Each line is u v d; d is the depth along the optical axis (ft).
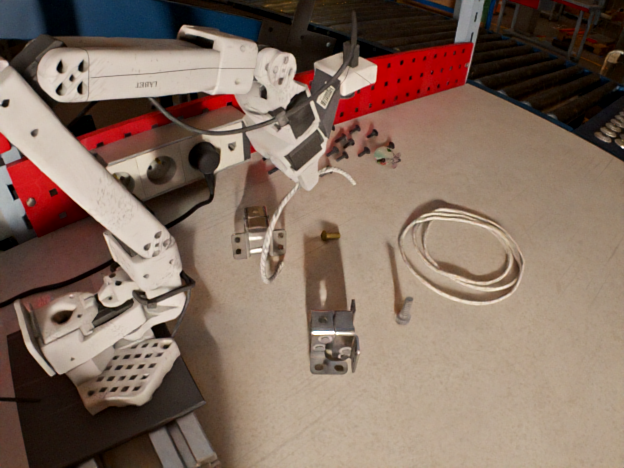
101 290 0.901
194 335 1.255
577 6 11.788
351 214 1.751
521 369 1.187
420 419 1.068
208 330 1.273
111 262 1.399
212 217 1.699
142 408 0.907
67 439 0.818
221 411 1.068
